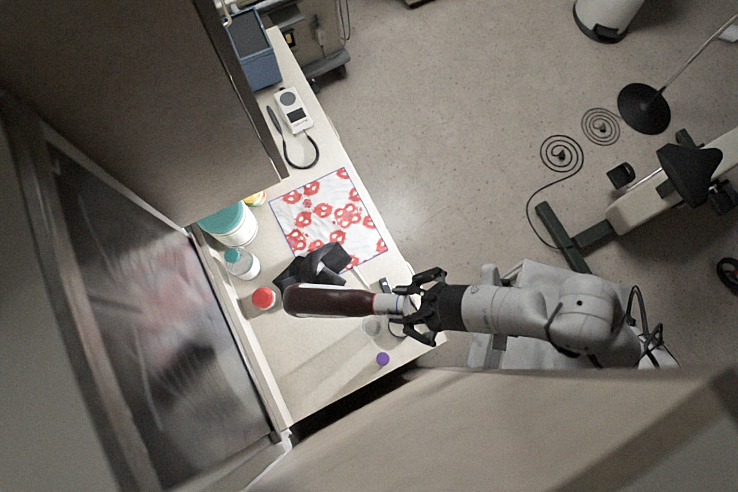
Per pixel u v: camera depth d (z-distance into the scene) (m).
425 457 0.379
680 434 0.203
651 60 2.612
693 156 1.515
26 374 0.300
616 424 0.229
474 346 2.036
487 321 0.667
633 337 0.641
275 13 1.916
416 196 2.364
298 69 1.513
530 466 0.239
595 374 0.357
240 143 0.695
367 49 2.587
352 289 0.840
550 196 2.373
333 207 1.391
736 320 2.214
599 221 2.342
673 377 0.248
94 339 0.331
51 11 0.361
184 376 0.496
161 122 0.567
